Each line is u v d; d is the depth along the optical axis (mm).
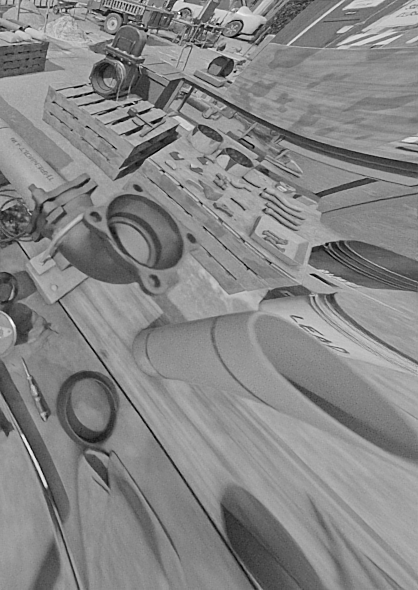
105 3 6251
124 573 292
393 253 1261
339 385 254
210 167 1616
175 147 1750
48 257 619
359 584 339
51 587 279
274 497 366
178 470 371
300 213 1343
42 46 3277
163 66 2361
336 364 255
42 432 391
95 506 318
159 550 312
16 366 478
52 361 488
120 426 399
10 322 482
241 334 269
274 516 356
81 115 2054
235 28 9217
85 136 2113
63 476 349
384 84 1135
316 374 266
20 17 6231
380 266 1293
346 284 1282
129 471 358
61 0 7136
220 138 1703
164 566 306
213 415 415
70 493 338
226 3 9175
